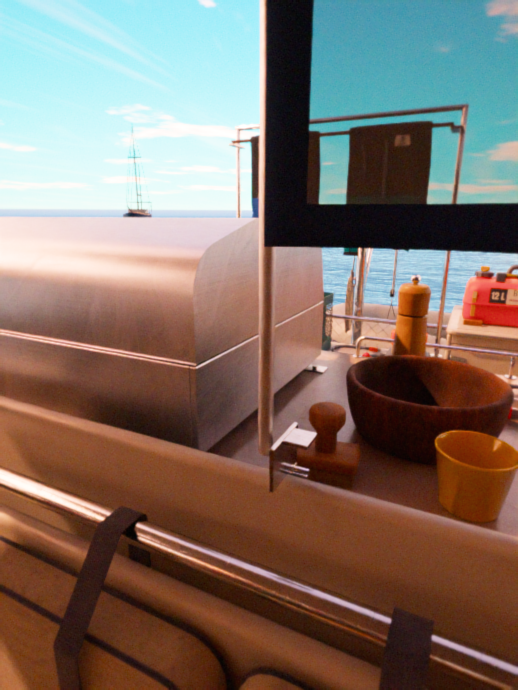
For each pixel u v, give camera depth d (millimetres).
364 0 253
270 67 269
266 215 293
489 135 246
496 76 238
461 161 256
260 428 341
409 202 274
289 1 258
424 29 249
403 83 259
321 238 293
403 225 278
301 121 275
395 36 254
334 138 275
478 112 246
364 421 510
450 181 261
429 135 261
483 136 247
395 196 276
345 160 278
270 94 273
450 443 436
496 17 233
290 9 259
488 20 235
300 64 267
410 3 248
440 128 257
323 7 258
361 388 504
